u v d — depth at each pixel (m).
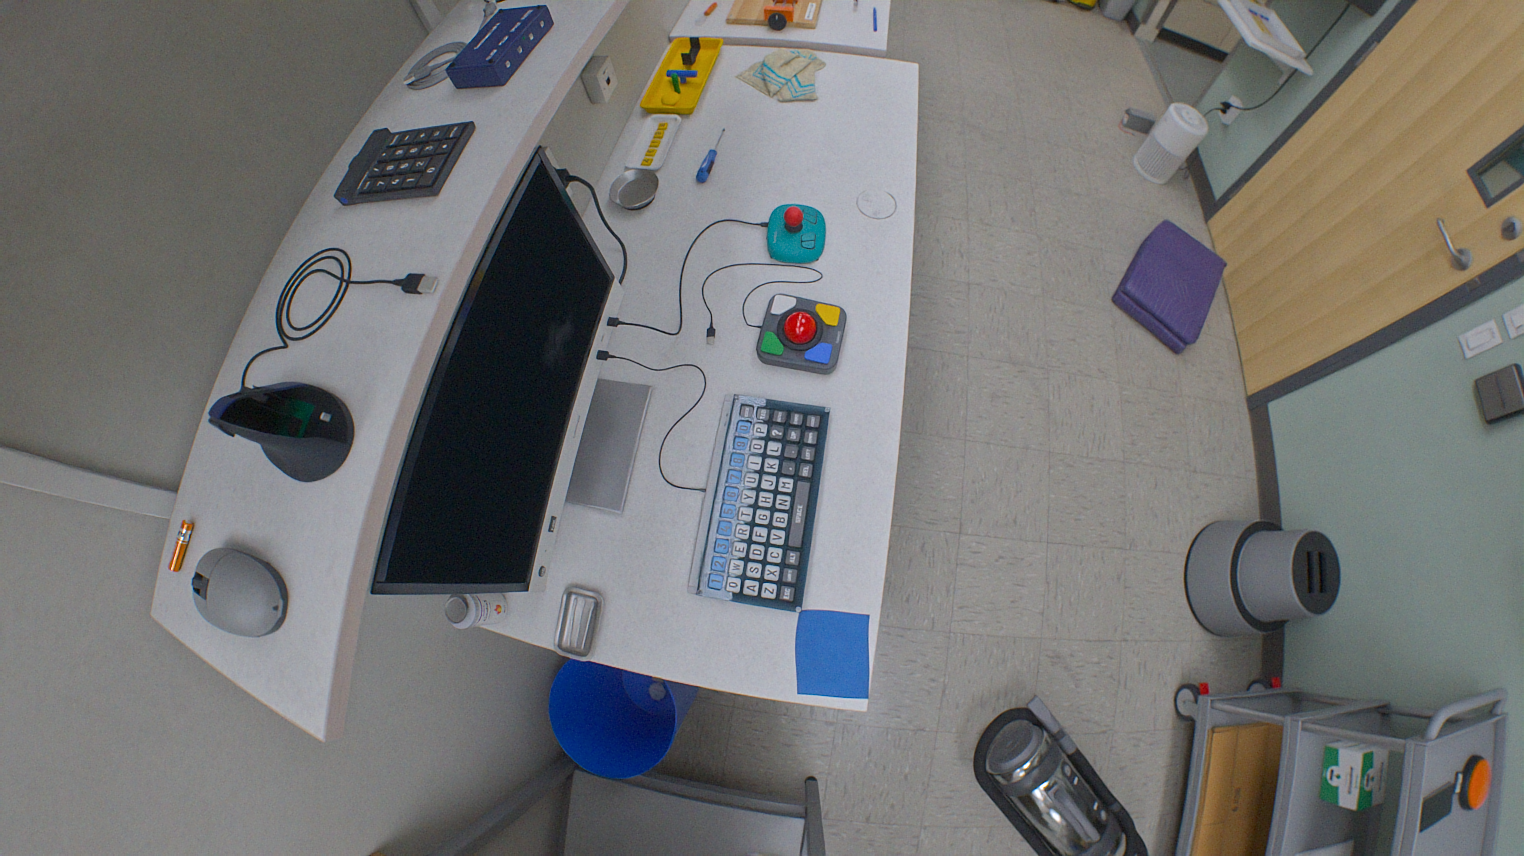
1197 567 1.349
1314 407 1.272
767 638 0.699
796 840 0.996
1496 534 0.587
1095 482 1.515
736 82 1.094
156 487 0.236
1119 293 1.679
